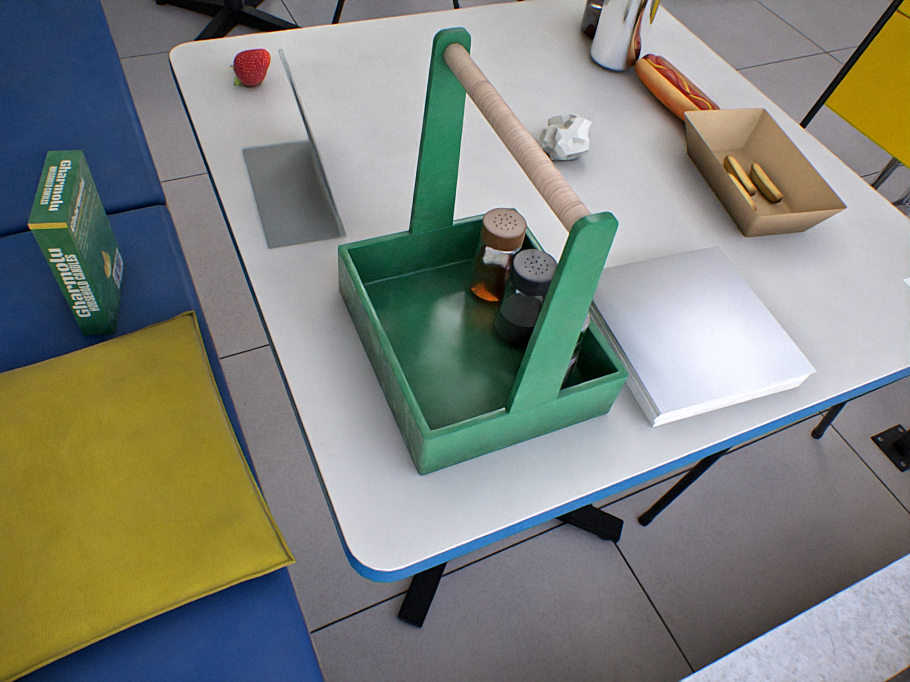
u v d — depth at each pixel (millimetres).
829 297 684
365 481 515
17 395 801
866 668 659
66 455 758
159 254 1023
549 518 532
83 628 670
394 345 587
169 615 719
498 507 512
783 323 656
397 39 901
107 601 683
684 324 606
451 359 584
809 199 742
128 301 964
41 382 818
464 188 731
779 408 594
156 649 698
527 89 859
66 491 734
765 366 586
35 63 1282
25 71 1264
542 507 516
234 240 658
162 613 719
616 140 811
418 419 488
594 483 532
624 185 761
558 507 521
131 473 755
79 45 1331
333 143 756
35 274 977
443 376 573
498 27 946
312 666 705
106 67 1296
